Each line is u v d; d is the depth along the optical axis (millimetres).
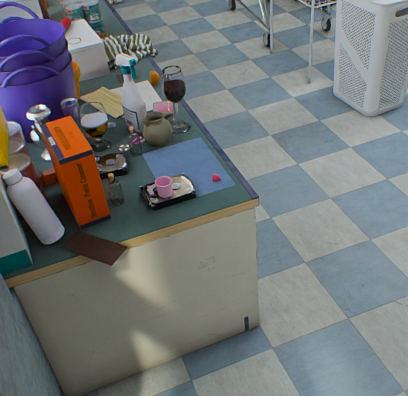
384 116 2866
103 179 1642
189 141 1763
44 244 1435
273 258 2133
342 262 2084
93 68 2170
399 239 2153
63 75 1727
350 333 1832
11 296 1316
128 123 1845
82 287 1464
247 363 1777
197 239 1518
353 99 2931
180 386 1735
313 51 3562
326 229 2235
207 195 1533
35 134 1701
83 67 2149
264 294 1995
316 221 2278
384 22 2522
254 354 1801
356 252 2119
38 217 1367
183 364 1796
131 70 1690
